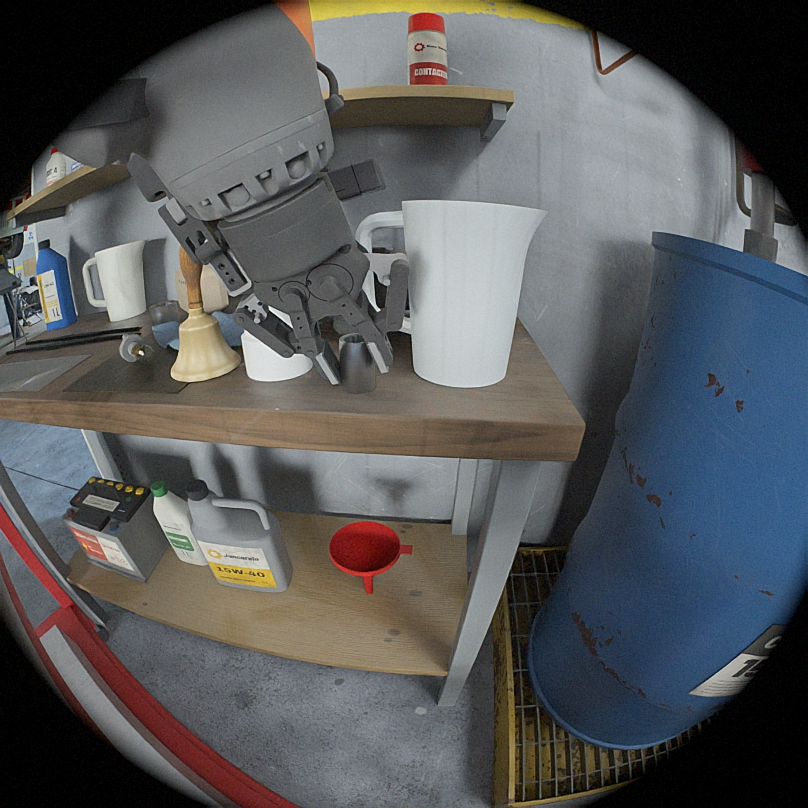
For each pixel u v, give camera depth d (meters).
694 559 0.310
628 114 0.478
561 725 0.556
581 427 0.293
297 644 0.693
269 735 0.655
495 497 0.377
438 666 0.654
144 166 0.213
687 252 0.286
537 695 0.635
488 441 0.308
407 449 0.319
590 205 0.603
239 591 0.804
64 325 0.702
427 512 1.031
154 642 0.841
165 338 0.492
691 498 0.319
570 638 0.550
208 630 0.696
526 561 1.060
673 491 0.345
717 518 0.285
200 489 0.700
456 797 0.517
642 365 0.436
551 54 0.437
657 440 0.379
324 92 0.393
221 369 0.377
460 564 0.895
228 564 0.759
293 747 0.634
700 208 0.548
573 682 0.525
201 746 0.466
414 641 0.709
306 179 0.188
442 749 0.643
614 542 0.461
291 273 0.216
